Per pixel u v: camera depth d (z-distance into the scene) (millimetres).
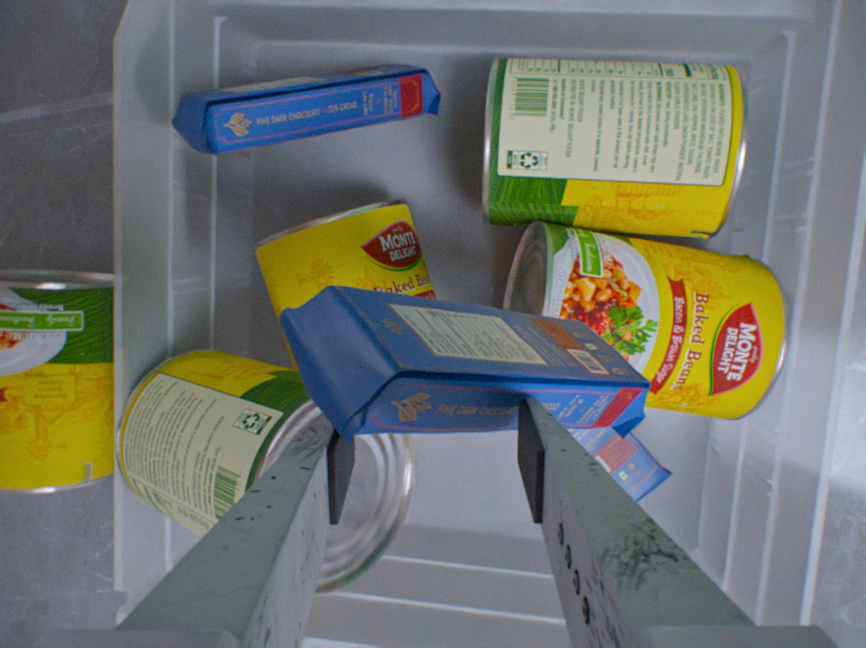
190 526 264
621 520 110
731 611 87
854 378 346
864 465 351
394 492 274
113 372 353
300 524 117
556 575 132
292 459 136
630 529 108
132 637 75
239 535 106
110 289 345
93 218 386
